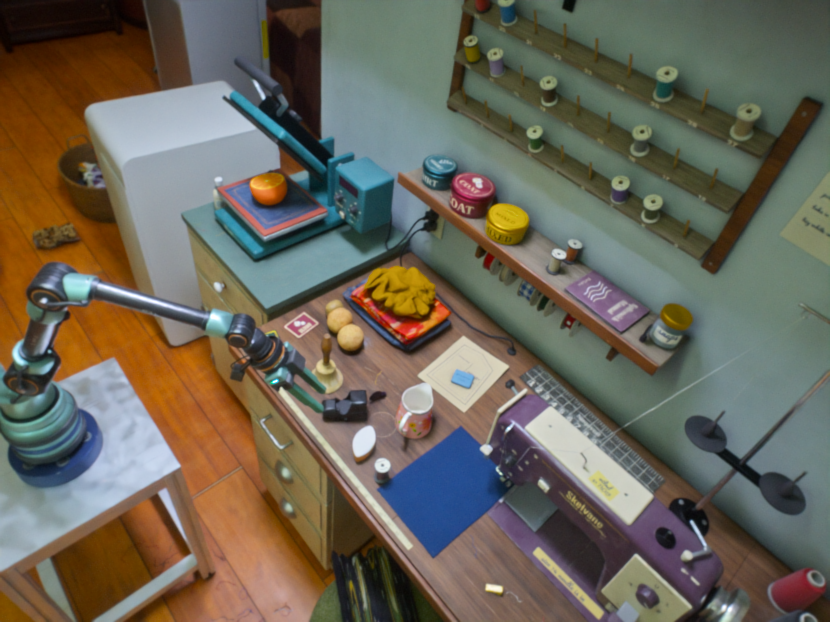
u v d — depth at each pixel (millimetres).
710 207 1033
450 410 1363
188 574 1625
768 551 1215
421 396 1313
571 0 1064
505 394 1419
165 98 1994
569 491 1017
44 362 1049
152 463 1293
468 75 1331
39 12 3863
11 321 2304
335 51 1674
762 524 1229
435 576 1090
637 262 1195
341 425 1296
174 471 1293
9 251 2575
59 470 1208
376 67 1565
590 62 1048
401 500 1187
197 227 1651
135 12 4302
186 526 1464
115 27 4239
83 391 1399
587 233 1260
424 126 1517
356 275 1667
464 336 1539
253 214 1567
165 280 2073
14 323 2299
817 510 1119
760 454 1163
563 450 1031
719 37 911
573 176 1169
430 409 1260
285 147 1390
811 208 911
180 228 1980
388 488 1202
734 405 1161
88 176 2807
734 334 1098
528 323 1526
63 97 3561
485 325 1578
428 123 1500
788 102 877
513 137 1249
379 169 1554
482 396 1405
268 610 1689
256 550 1805
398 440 1288
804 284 967
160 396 2150
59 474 1207
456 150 1463
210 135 1864
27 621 1591
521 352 1525
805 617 1027
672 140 1035
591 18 1055
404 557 1108
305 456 1370
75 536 1194
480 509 1196
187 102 1994
